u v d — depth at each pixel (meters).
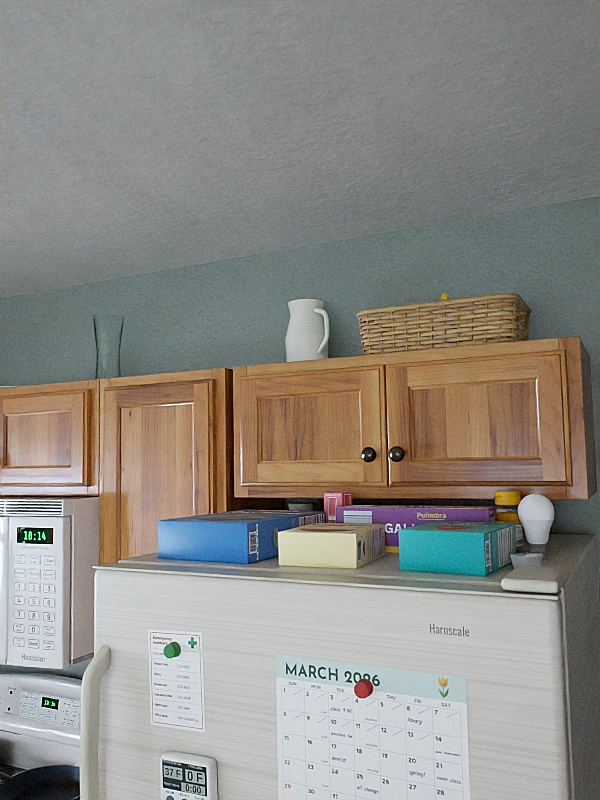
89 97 1.118
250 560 1.169
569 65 1.052
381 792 0.937
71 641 1.692
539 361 1.309
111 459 1.757
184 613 1.098
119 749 1.137
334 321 1.864
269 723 1.019
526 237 1.653
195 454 1.644
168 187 1.490
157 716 1.107
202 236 1.818
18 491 1.924
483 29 0.959
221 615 1.067
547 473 1.290
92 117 1.182
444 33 0.967
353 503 1.805
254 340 1.971
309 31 0.957
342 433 1.487
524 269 1.651
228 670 1.055
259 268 1.980
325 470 1.491
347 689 0.968
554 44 0.998
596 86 1.114
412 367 1.420
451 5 0.907
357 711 0.959
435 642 0.918
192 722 1.077
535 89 1.119
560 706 0.849
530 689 0.862
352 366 1.501
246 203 1.591
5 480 1.920
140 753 1.118
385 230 1.798
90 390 1.825
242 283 2.002
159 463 1.698
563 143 1.315
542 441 1.297
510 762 0.867
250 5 0.900
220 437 1.640
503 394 1.342
